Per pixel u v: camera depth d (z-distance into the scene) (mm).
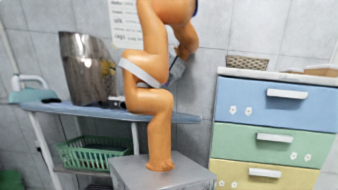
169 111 684
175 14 592
